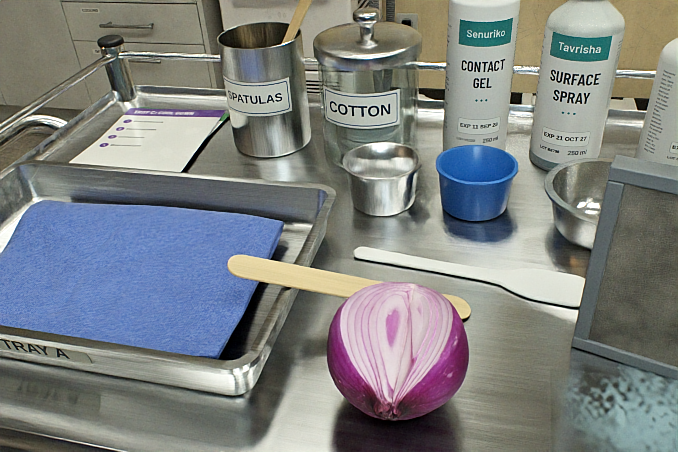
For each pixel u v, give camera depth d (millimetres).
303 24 1987
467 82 490
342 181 522
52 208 474
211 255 421
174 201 485
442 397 293
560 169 449
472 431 315
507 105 510
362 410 305
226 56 517
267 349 351
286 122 545
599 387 333
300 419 326
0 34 2327
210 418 330
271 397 339
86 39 2248
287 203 460
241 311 384
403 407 286
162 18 2127
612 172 291
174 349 360
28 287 418
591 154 504
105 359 342
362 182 459
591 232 409
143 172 480
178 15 2106
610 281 324
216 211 479
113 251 441
